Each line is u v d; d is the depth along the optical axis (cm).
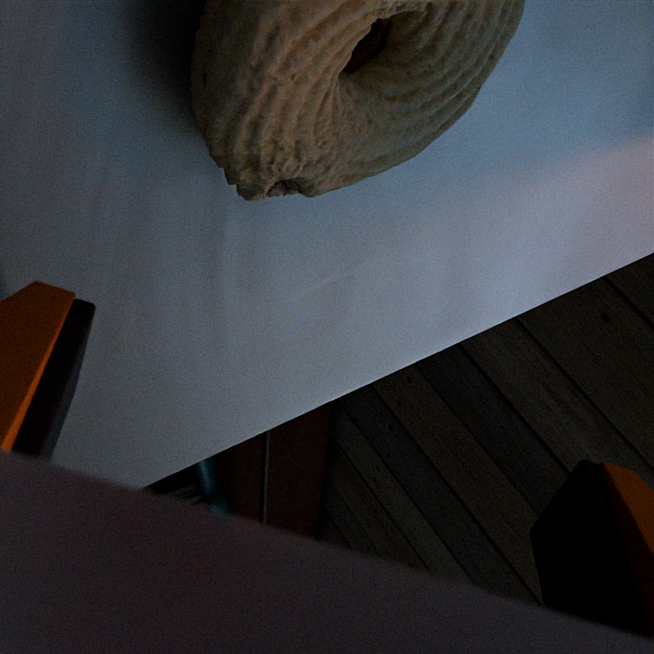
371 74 16.6
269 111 15.4
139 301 19.9
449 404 103.0
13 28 14.1
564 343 81.4
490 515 105.5
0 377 6.9
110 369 21.2
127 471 24.6
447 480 111.0
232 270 20.6
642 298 71.1
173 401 23.2
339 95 16.1
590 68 21.4
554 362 84.0
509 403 93.1
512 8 16.5
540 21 19.5
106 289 19.2
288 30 14.4
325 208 20.6
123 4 14.7
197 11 15.4
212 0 14.7
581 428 84.2
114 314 19.9
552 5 19.3
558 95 21.6
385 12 15.3
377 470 127.7
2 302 7.8
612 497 8.7
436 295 25.5
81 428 22.3
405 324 25.8
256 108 15.3
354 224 21.5
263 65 14.7
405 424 114.6
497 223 24.3
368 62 16.6
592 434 83.2
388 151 17.5
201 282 20.4
